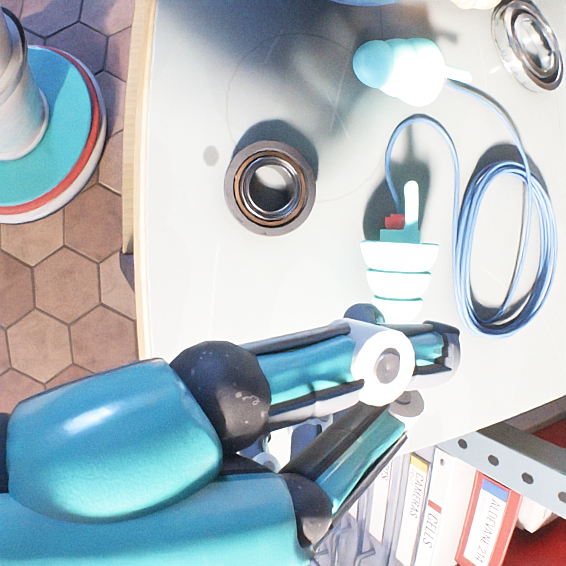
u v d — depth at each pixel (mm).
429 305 203
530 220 210
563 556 364
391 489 495
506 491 345
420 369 67
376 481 521
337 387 59
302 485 57
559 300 247
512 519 336
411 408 76
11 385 916
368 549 542
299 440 102
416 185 163
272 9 155
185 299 159
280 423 56
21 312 910
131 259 707
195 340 162
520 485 293
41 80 726
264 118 161
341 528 612
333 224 178
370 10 171
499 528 348
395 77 155
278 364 57
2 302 889
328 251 178
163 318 157
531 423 420
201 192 156
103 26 880
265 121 161
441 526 382
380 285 167
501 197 214
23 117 570
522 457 294
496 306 222
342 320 70
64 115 760
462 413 223
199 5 144
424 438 214
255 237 166
